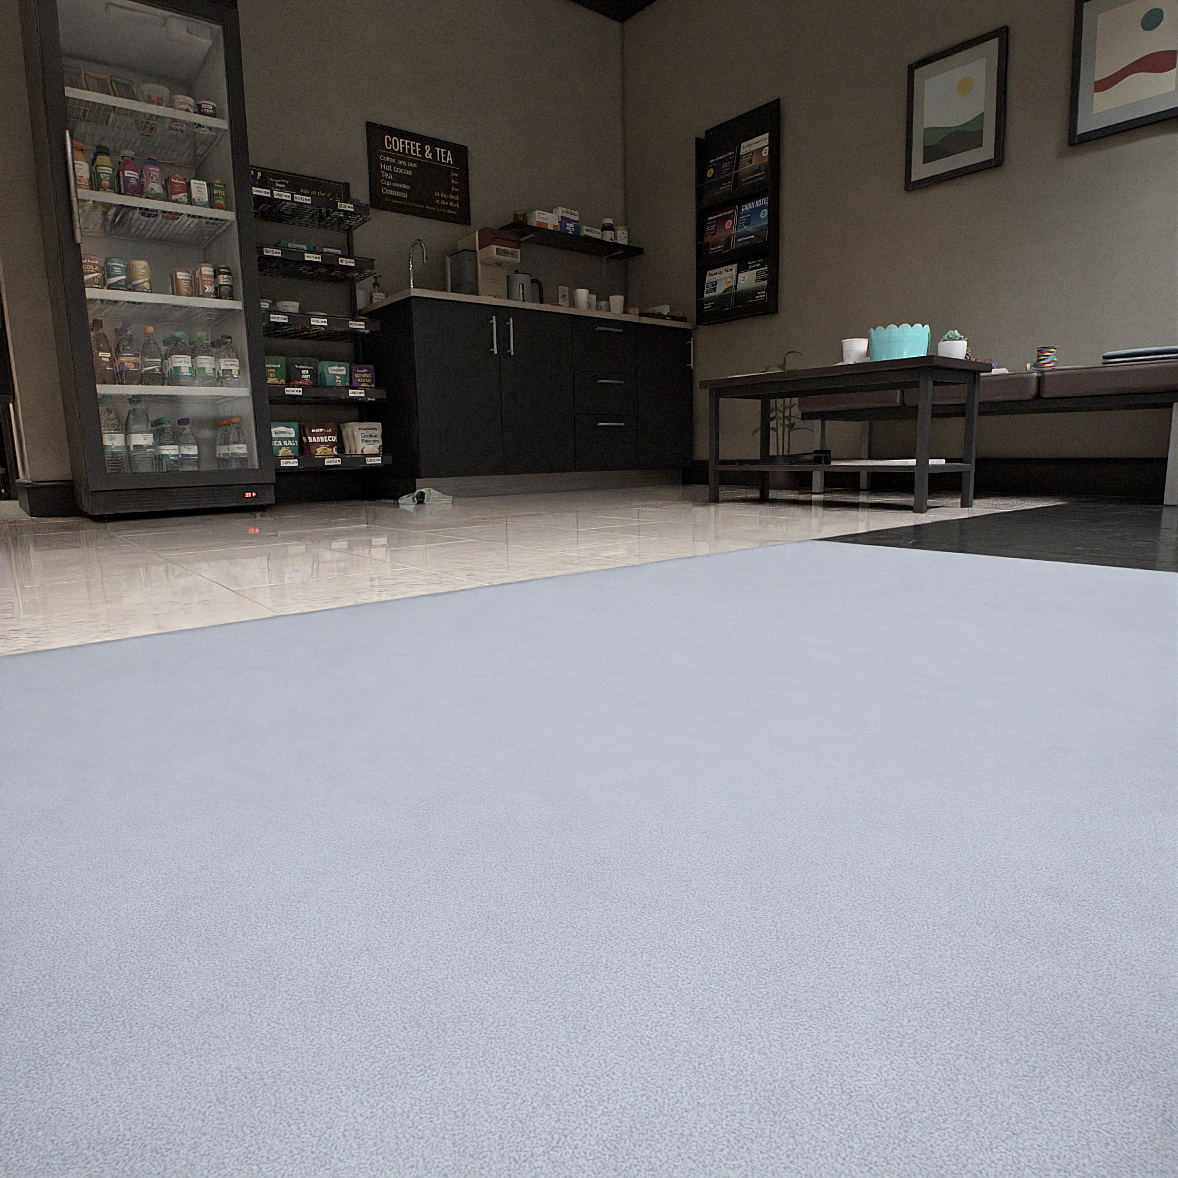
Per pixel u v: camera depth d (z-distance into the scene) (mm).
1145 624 775
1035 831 357
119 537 2058
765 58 3784
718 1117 206
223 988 266
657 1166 192
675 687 609
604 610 913
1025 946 274
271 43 3331
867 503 2699
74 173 2355
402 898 323
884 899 307
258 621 873
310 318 3239
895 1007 246
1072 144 2794
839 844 354
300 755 483
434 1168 193
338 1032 244
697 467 4494
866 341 2569
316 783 441
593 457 4033
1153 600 894
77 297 2451
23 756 481
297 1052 236
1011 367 3091
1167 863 325
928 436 2200
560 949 285
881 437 3582
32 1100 215
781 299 3909
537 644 757
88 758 480
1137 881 312
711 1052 230
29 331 2923
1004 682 597
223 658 717
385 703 584
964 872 325
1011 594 956
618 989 261
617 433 4117
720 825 379
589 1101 213
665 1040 236
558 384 3833
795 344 3881
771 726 517
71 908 314
